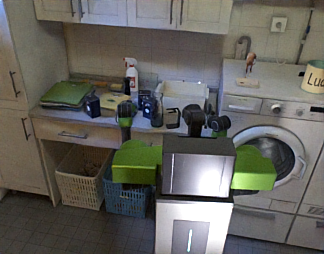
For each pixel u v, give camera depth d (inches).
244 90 62.52
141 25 68.36
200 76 85.79
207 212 36.70
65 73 90.90
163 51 84.04
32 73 73.94
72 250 80.23
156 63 86.31
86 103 71.89
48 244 81.61
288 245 83.56
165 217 37.51
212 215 36.95
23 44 69.03
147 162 39.21
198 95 82.06
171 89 82.73
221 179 34.59
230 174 34.10
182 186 35.41
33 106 76.12
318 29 73.51
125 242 82.87
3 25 63.38
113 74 90.84
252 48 78.92
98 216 90.51
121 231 86.02
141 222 89.02
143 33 82.46
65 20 71.24
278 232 80.72
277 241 82.58
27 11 69.01
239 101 62.79
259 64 76.96
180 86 81.73
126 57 82.32
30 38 71.39
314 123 62.29
